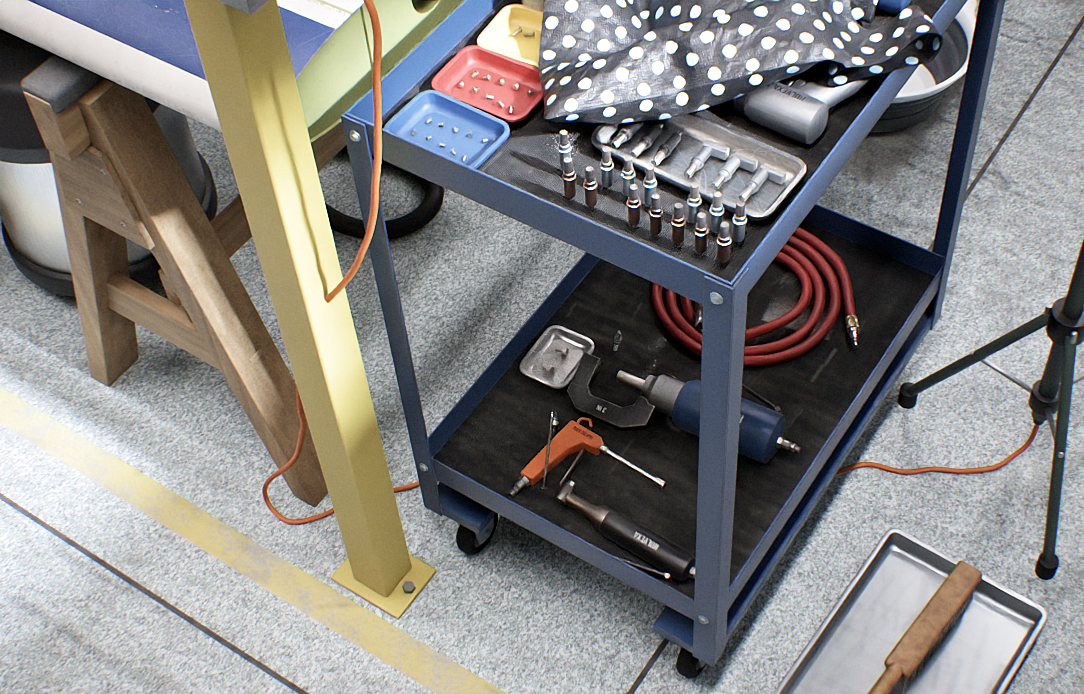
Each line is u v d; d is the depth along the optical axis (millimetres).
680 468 1995
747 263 1384
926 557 2104
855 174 2594
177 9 1652
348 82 1664
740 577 1849
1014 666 1972
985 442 2233
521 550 2163
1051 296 2400
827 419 2030
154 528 2223
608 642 2064
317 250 1618
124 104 1812
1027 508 2157
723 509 1642
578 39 1613
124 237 2138
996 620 2046
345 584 2135
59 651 2102
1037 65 2742
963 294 2413
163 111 2326
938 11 1590
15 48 2206
